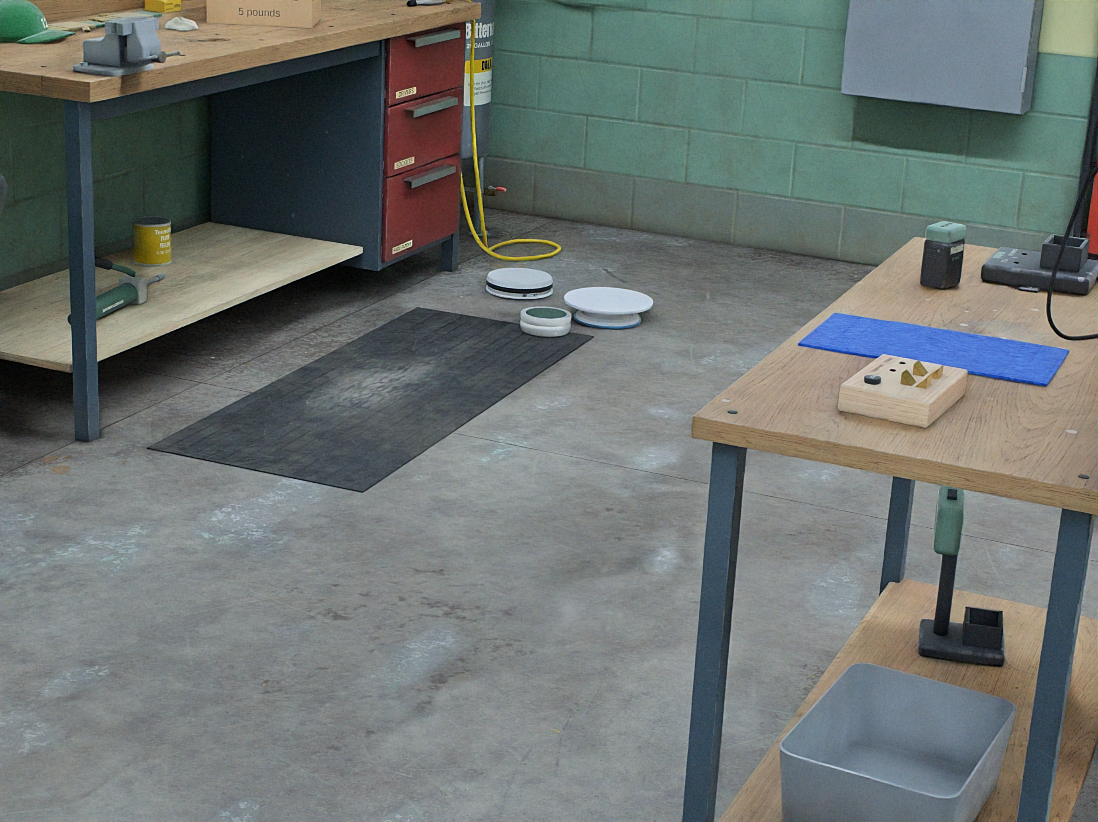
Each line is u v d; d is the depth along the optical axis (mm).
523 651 3746
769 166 6908
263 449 4739
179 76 4738
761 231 6988
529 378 5391
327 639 3754
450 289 6265
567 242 6959
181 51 4915
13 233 5377
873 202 6787
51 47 4871
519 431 4973
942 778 2858
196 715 3434
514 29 7168
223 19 5434
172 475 4551
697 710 2554
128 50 4508
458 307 6065
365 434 4881
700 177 7028
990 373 2630
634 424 5072
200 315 5194
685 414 5171
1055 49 6386
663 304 6220
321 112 5898
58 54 4769
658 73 6983
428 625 3837
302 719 3439
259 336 5659
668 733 3458
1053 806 2806
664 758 3370
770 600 4036
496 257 6637
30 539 4147
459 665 3675
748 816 2736
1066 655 2320
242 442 4779
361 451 4761
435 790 3226
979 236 6664
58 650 3650
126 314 5139
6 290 5302
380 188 5894
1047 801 2383
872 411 2436
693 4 6857
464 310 6035
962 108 6567
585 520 4411
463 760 3328
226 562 4083
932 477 2304
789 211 6923
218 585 3969
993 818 2765
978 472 2279
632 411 5173
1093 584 4204
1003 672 3221
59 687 3509
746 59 6833
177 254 5768
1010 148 6537
